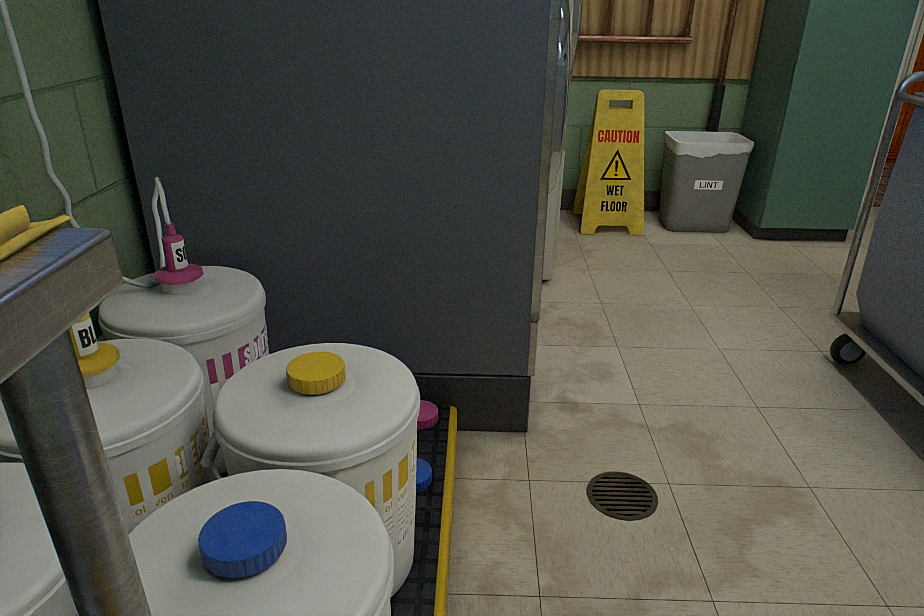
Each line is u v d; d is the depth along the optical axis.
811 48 2.478
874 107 2.567
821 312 2.207
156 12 1.189
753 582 1.190
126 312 1.144
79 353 0.900
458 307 1.439
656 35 2.810
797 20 2.501
